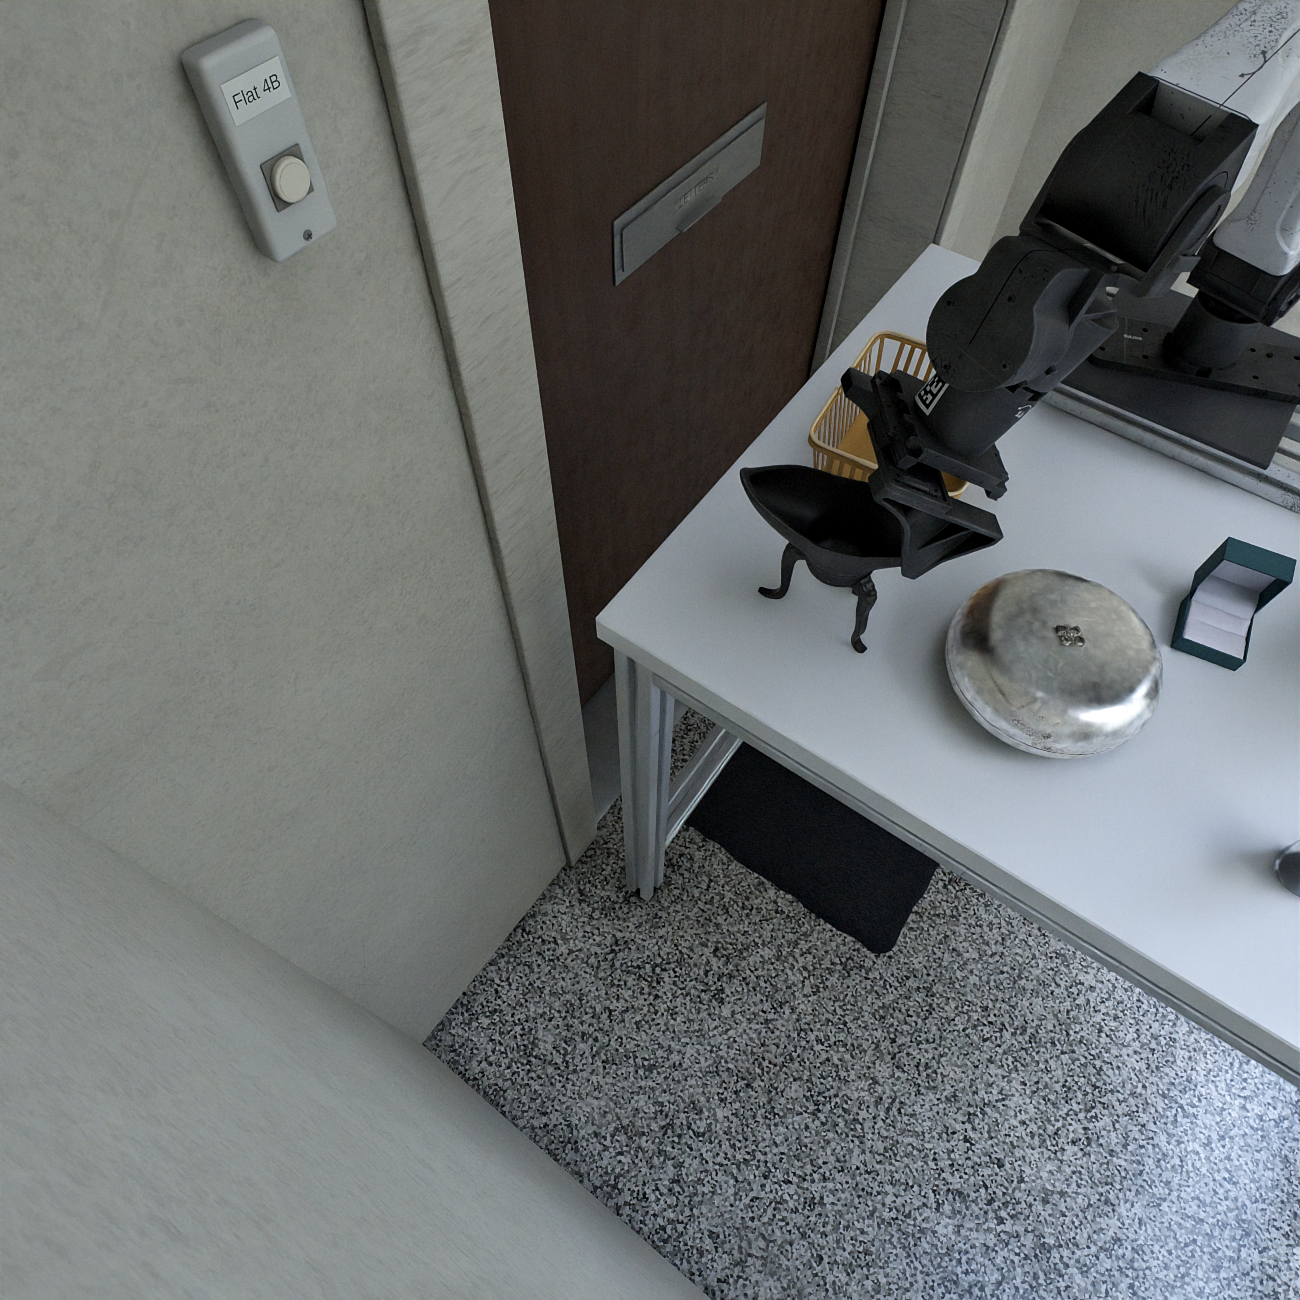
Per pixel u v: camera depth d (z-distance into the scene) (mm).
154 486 441
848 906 1429
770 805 1519
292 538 541
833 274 1489
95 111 335
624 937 1405
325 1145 285
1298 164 619
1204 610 734
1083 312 451
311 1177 240
